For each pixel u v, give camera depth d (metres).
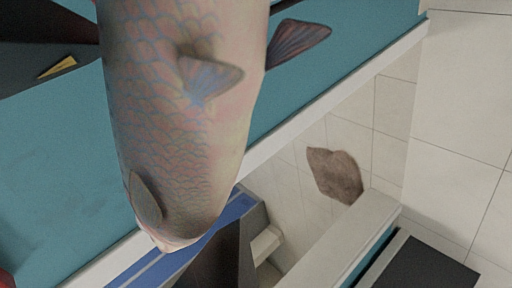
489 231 1.470
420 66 1.270
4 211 0.439
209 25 0.050
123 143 0.081
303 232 3.120
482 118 1.203
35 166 0.445
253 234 3.536
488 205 1.396
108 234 0.568
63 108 0.443
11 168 0.426
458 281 1.654
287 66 0.733
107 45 0.066
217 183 0.083
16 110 0.406
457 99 1.233
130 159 0.082
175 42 0.051
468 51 1.108
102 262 0.565
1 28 0.051
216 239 0.114
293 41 0.064
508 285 1.567
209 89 0.055
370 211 1.799
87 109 0.465
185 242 0.112
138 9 0.051
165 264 2.995
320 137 2.038
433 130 1.391
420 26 1.114
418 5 1.074
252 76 0.064
